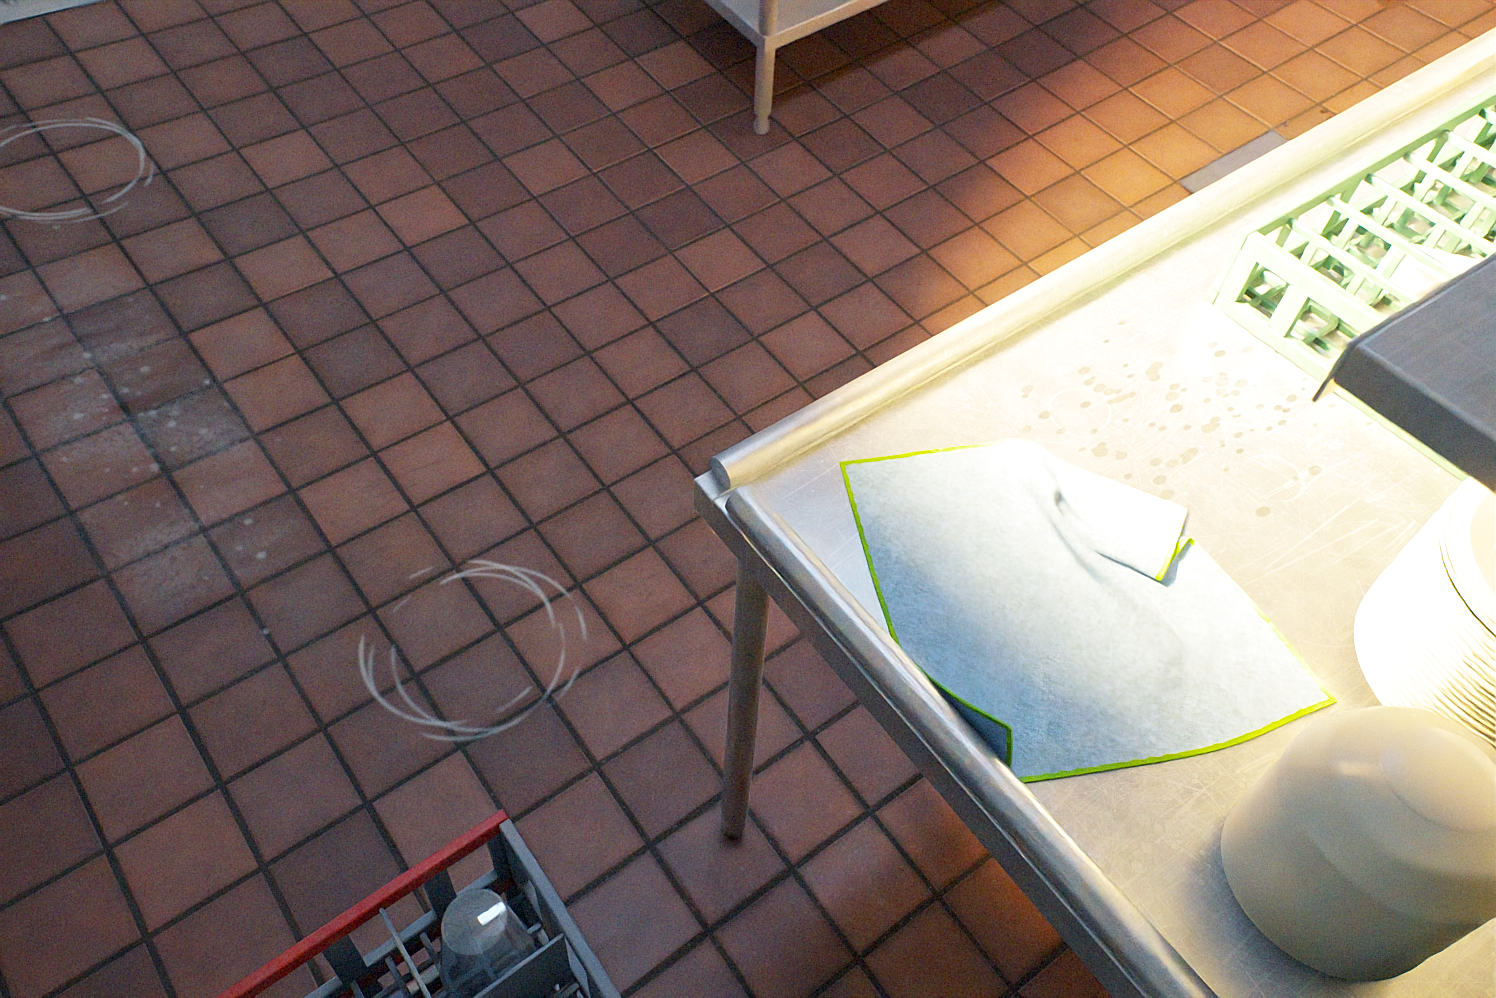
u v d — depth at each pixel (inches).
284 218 106.25
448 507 89.09
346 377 96.07
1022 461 48.31
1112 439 50.36
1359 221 53.68
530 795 76.36
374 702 79.74
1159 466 49.60
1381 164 55.46
